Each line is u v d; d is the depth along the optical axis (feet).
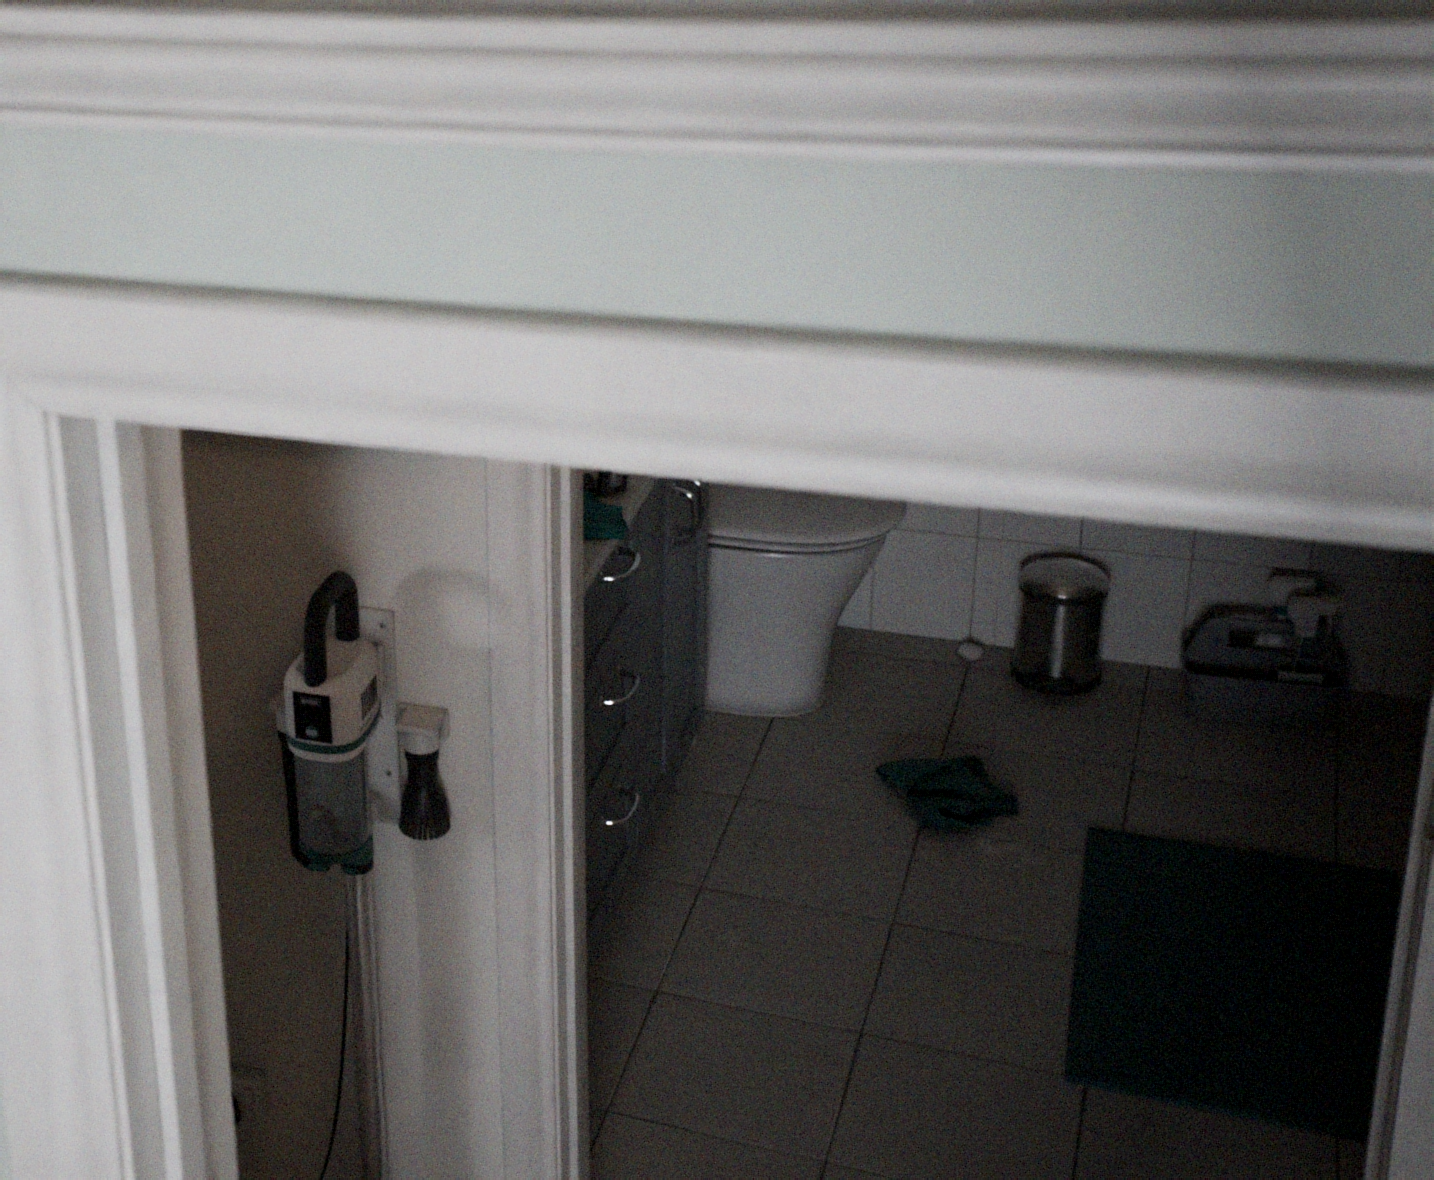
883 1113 12.023
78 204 3.700
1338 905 13.417
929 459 3.273
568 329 3.390
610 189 3.333
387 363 3.523
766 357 3.279
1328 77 2.837
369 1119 10.238
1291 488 3.100
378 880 9.989
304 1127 10.734
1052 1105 12.025
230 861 10.280
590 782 12.488
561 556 9.132
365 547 9.334
